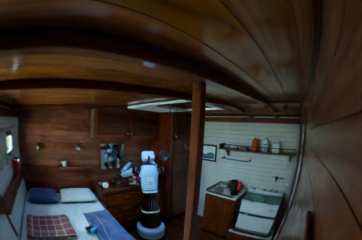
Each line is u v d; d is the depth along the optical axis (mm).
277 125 2015
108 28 231
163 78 675
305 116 783
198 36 296
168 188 2588
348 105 83
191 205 679
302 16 131
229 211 1942
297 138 1771
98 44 240
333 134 153
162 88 913
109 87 679
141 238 1900
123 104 1876
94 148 2168
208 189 2305
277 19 175
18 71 226
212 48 360
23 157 1119
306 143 651
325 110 218
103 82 652
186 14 213
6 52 70
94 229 1006
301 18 138
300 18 140
